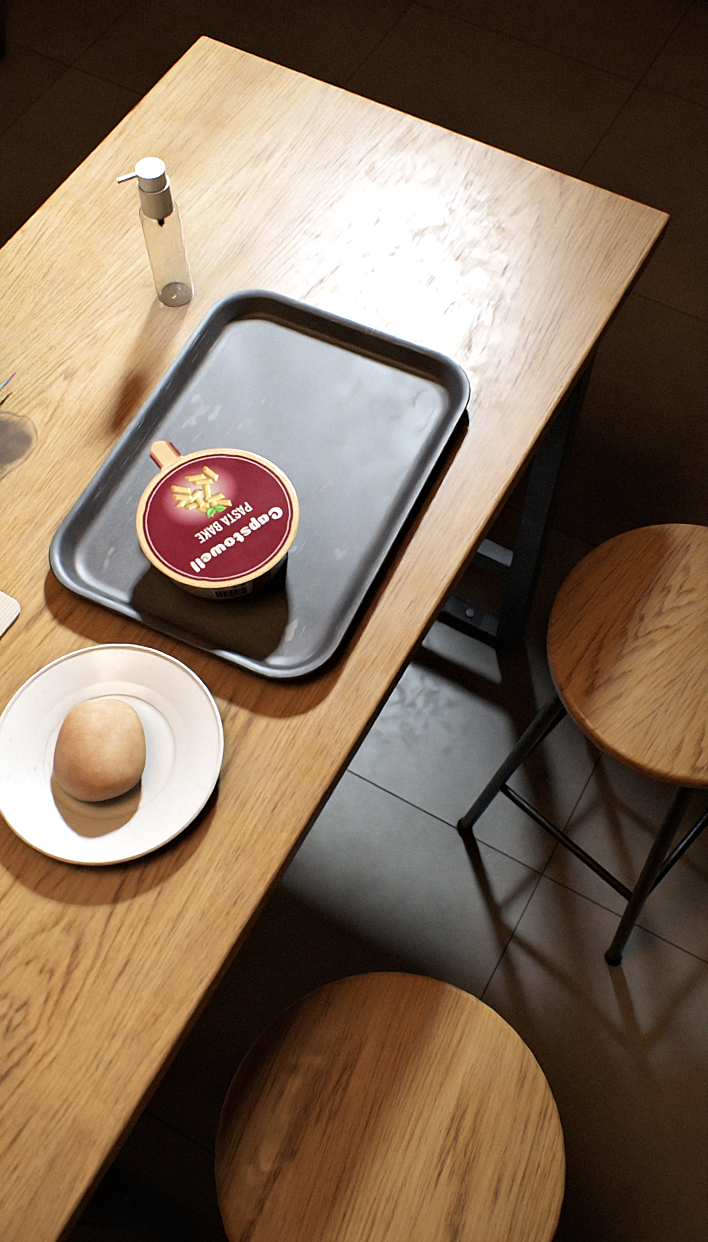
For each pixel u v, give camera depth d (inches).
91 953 35.56
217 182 50.65
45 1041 34.39
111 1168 66.69
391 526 41.67
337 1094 44.43
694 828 67.06
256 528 39.96
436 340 46.56
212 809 37.65
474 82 108.78
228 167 51.07
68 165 103.91
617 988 71.19
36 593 41.32
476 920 73.11
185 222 49.56
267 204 50.03
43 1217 32.27
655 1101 68.24
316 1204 42.71
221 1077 68.91
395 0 114.27
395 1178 43.12
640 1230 65.17
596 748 78.36
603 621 53.67
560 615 53.74
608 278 48.04
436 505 42.97
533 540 68.78
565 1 114.13
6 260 48.59
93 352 46.33
